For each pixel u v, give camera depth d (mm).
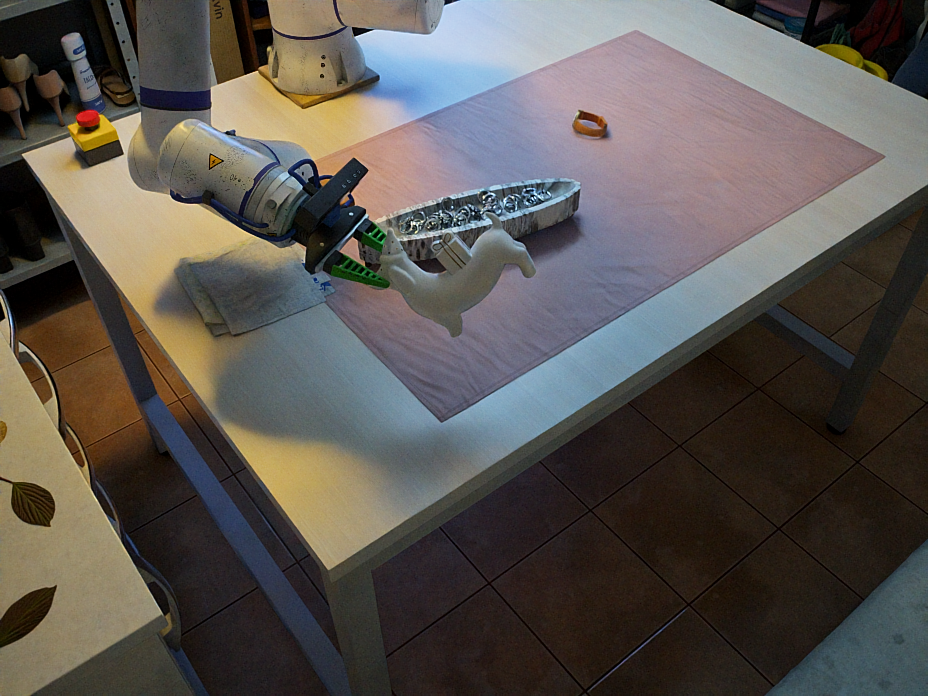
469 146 1623
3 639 830
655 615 1934
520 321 1298
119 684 886
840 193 1514
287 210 1089
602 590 1978
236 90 1777
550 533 2084
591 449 2257
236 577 2009
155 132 1221
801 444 2261
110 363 2485
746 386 2402
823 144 1619
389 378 1222
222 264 1377
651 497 2152
